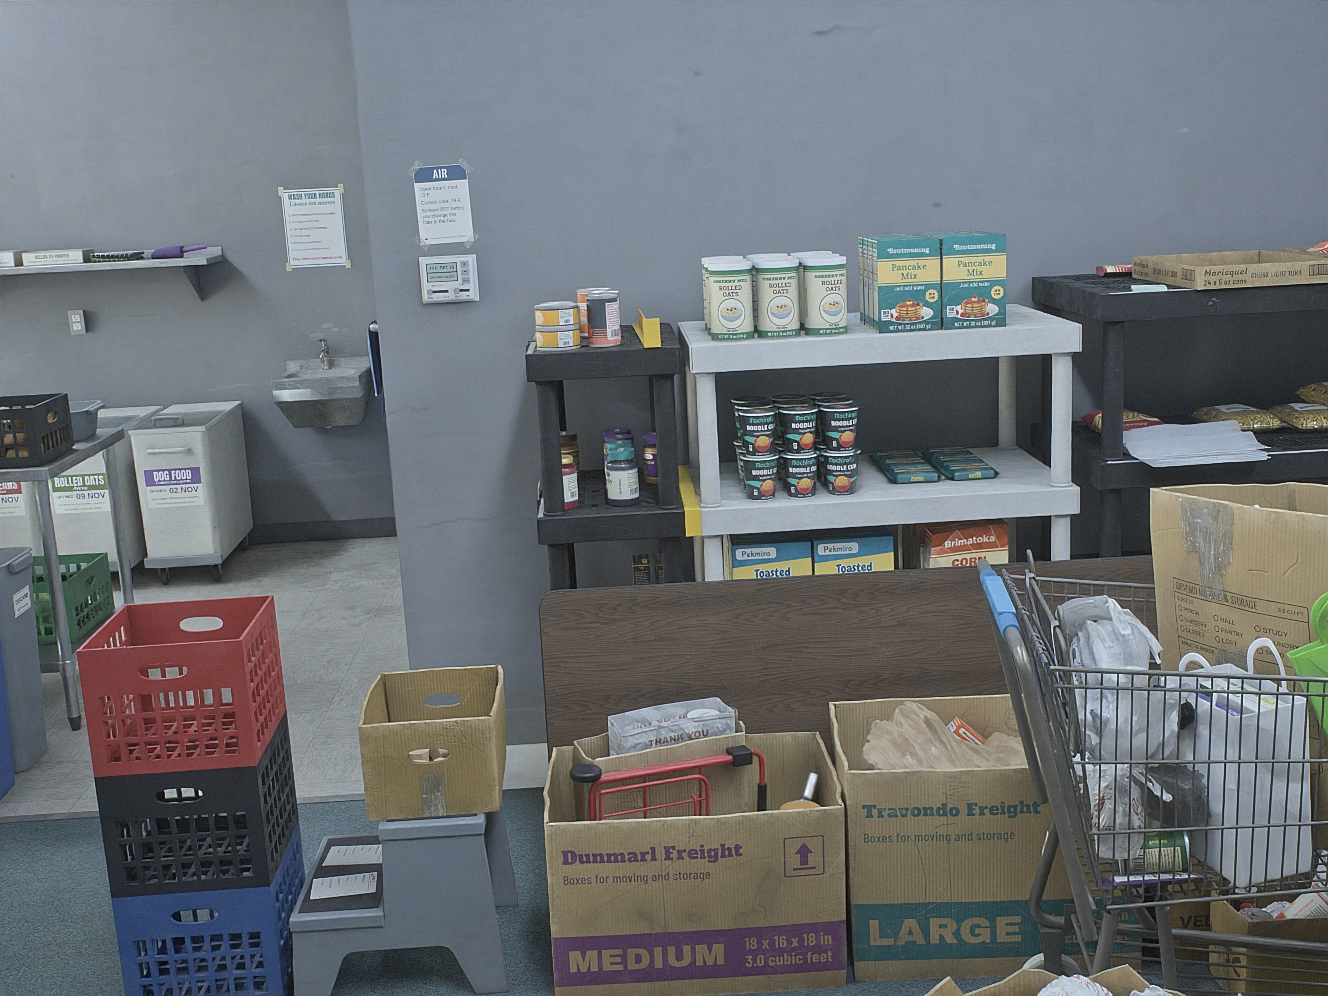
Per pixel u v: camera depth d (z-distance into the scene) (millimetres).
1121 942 2836
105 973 3361
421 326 3976
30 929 3581
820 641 3520
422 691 3425
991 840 3081
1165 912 2455
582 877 3077
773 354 3451
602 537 3531
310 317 7117
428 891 3139
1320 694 2316
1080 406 4105
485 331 3986
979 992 2139
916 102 3909
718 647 3512
